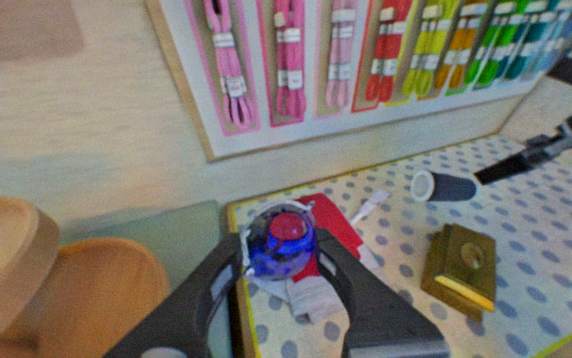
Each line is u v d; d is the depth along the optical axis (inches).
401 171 19.44
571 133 9.31
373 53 12.53
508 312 10.28
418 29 12.55
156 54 9.71
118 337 8.16
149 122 11.42
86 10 8.14
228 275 4.96
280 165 16.68
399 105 15.93
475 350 9.19
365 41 11.90
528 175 18.38
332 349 9.38
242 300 11.16
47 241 6.12
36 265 5.55
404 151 21.26
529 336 9.51
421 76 13.30
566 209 15.24
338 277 4.71
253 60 10.54
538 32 13.91
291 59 9.56
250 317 10.49
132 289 9.59
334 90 12.46
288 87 11.24
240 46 9.97
